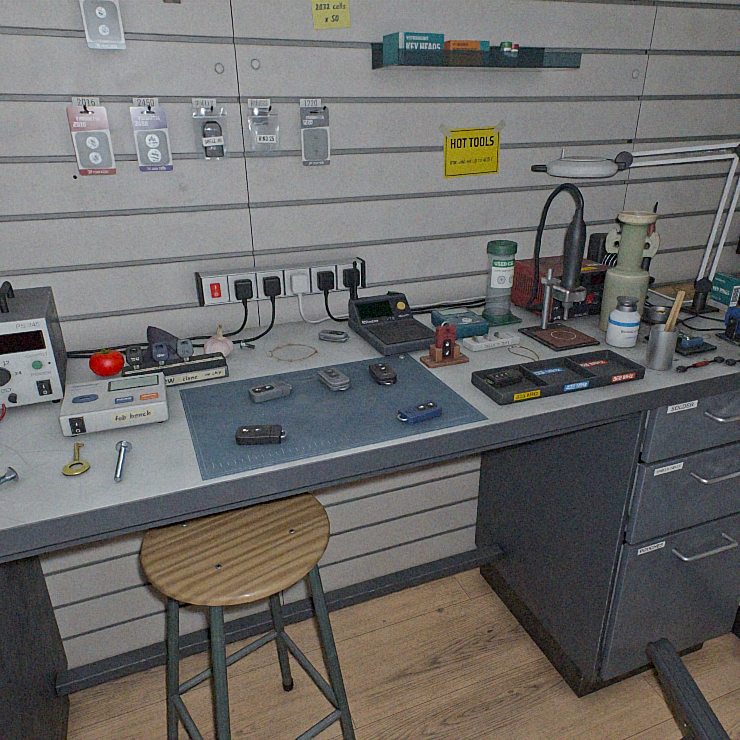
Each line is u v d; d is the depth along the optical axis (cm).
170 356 111.5
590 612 133.6
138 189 116.5
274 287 126.5
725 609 143.8
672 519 122.5
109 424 90.3
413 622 166.6
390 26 122.7
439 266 147.4
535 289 131.8
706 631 144.3
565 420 98.2
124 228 118.1
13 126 105.8
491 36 131.2
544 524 144.9
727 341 124.8
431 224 142.4
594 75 143.9
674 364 113.9
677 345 120.2
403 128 131.4
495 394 98.9
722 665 154.1
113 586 146.6
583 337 124.4
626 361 111.0
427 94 130.6
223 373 109.0
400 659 155.6
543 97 142.2
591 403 99.2
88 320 121.9
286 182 126.3
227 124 118.1
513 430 94.8
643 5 142.1
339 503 163.6
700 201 171.0
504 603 172.2
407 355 118.3
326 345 124.2
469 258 149.7
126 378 99.6
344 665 154.0
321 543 100.9
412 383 106.1
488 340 121.8
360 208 134.4
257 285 127.7
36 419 95.2
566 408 97.5
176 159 117.1
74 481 79.2
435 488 174.1
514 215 150.0
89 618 147.4
